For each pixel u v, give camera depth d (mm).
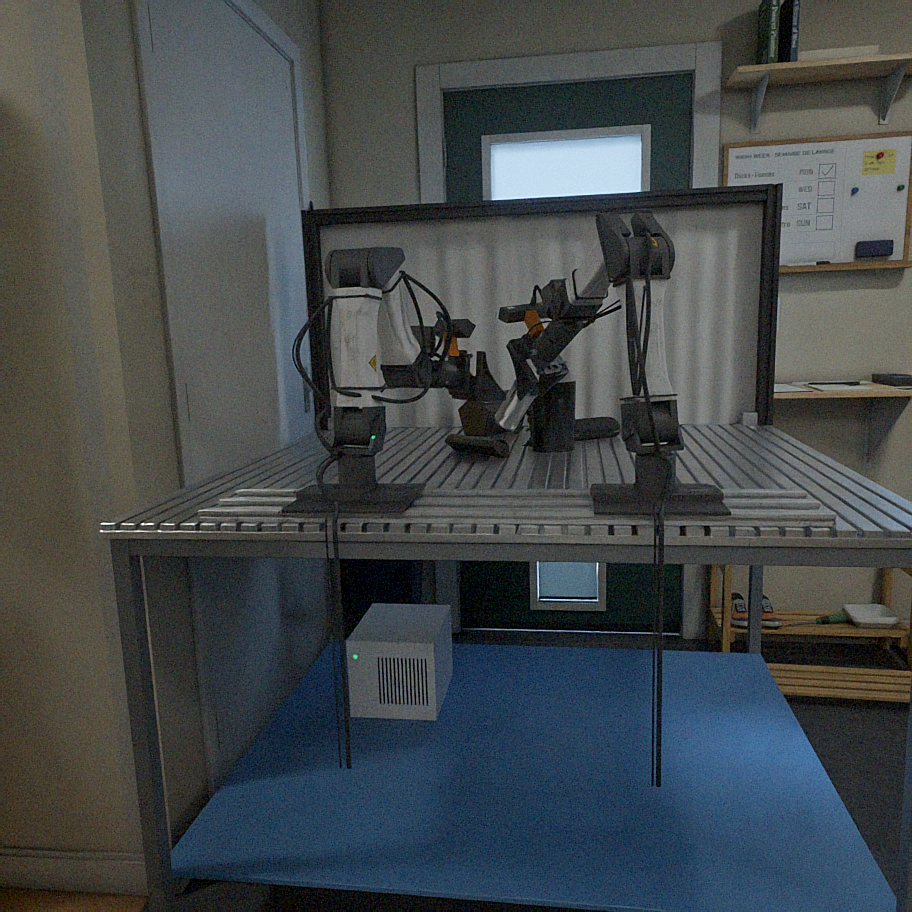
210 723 1814
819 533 1106
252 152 2120
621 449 1823
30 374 1515
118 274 1480
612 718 1908
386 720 1932
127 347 1507
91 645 1606
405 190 2769
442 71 2668
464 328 1494
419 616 2062
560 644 2877
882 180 2548
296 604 2433
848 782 2006
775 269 2058
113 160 1468
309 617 2554
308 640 2543
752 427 2107
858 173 2553
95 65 1417
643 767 1699
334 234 2263
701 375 2182
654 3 2557
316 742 1841
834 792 1595
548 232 2170
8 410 1535
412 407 2323
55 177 1438
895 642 2790
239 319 2025
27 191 1450
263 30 2178
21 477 1558
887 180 2546
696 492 1198
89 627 1599
